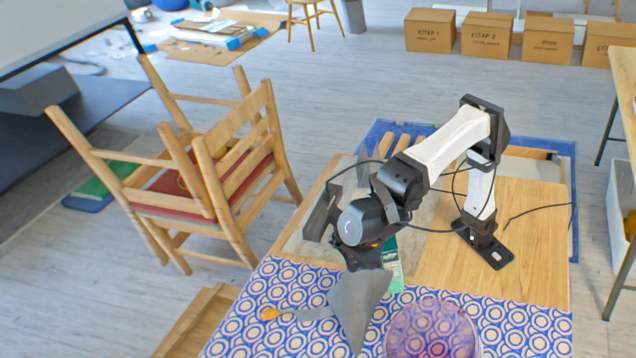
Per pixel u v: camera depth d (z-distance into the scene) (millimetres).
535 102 3059
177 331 1587
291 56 3662
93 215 2181
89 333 1669
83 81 2871
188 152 1825
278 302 978
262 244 2037
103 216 2176
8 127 2434
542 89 3207
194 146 1274
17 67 1990
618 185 2363
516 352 886
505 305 973
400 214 705
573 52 3718
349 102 3062
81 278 1875
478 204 967
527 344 899
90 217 2170
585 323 1712
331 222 722
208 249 2011
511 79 3330
